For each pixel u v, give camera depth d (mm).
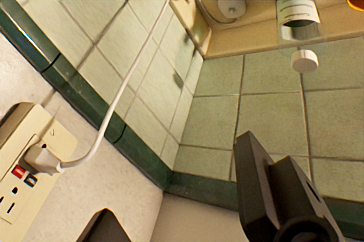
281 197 53
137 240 317
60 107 293
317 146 307
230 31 604
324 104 345
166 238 324
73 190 273
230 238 286
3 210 187
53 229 243
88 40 343
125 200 323
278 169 62
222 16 606
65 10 329
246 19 582
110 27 383
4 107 244
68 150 247
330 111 332
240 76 486
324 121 327
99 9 375
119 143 331
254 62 494
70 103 303
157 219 352
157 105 417
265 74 454
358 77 345
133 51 408
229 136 394
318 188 270
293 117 358
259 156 66
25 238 221
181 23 556
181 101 475
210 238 297
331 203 250
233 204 307
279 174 60
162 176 371
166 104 437
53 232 242
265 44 500
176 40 520
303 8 395
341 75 364
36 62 276
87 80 323
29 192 206
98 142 194
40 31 286
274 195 53
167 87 452
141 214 336
